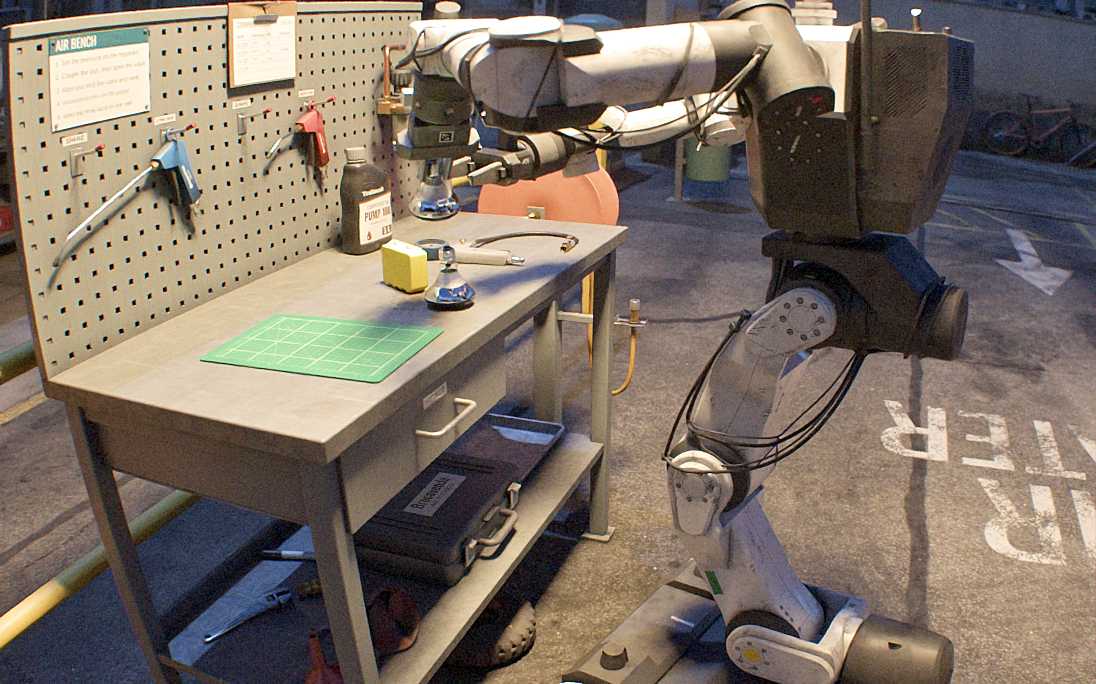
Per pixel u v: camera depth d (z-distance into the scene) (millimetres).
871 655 1408
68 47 1016
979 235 6038
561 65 895
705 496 1415
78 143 1091
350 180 1688
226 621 1461
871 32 1000
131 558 1284
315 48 1603
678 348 3659
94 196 1149
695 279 4616
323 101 1605
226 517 2315
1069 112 10469
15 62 931
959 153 10798
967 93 1130
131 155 1206
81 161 1104
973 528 2377
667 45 909
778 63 940
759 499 1568
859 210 1140
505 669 1817
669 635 1667
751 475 1422
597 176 2271
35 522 2180
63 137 1078
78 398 1107
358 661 1159
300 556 1660
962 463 2752
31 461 2515
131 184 1201
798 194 1159
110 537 1245
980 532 2357
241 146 1464
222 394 1094
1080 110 10886
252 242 1553
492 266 1682
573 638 1929
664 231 5625
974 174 9023
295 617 1495
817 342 1249
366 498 1118
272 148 1532
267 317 1385
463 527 1644
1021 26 10679
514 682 1779
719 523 1444
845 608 1525
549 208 2216
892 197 1100
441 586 1620
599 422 2179
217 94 1367
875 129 1079
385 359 1215
